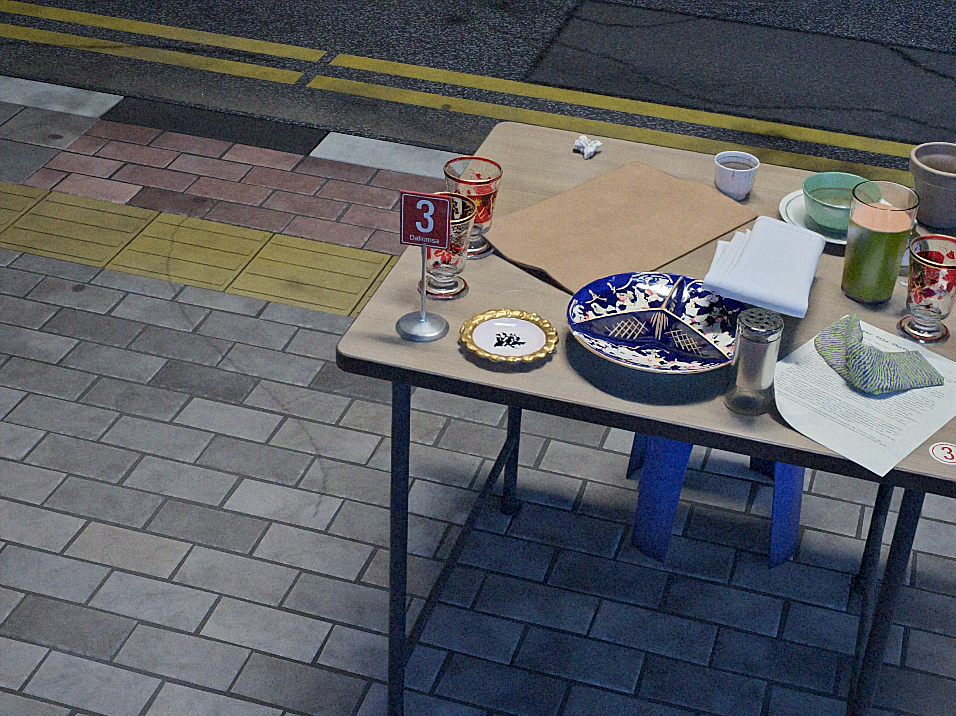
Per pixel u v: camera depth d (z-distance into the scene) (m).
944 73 4.757
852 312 2.071
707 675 2.552
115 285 3.505
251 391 3.182
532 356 1.916
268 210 3.836
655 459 2.715
